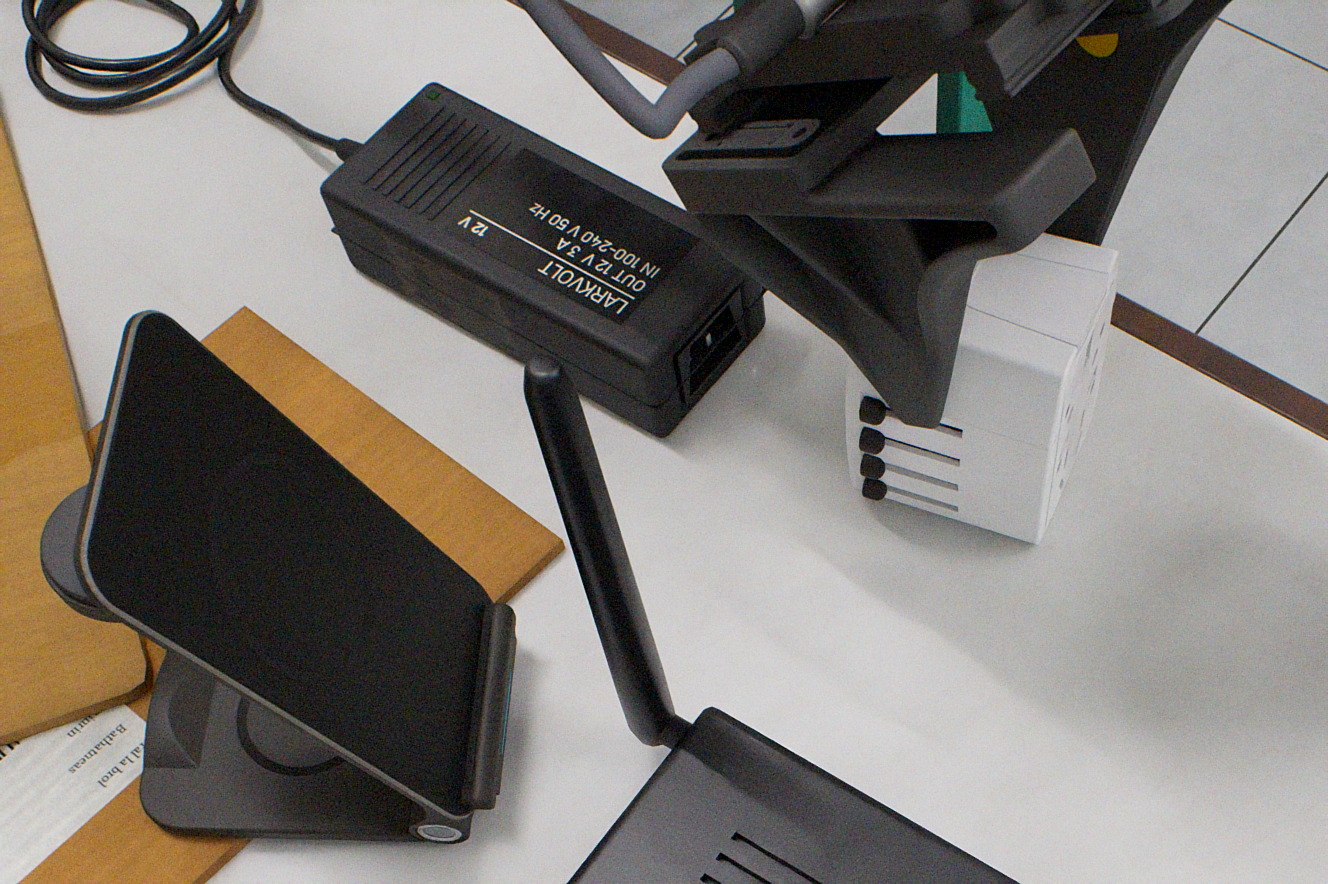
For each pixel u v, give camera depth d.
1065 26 0.259
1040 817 0.384
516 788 0.390
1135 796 0.385
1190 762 0.388
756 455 0.426
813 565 0.413
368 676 0.342
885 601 0.408
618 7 1.575
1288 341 1.399
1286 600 0.406
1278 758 0.388
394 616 0.353
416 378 0.439
